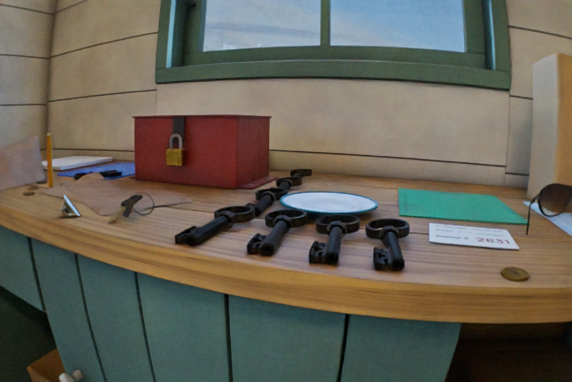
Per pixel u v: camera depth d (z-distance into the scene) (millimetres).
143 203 466
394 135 775
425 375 282
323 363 310
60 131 1085
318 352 310
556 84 437
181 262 308
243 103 868
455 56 761
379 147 789
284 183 589
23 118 998
